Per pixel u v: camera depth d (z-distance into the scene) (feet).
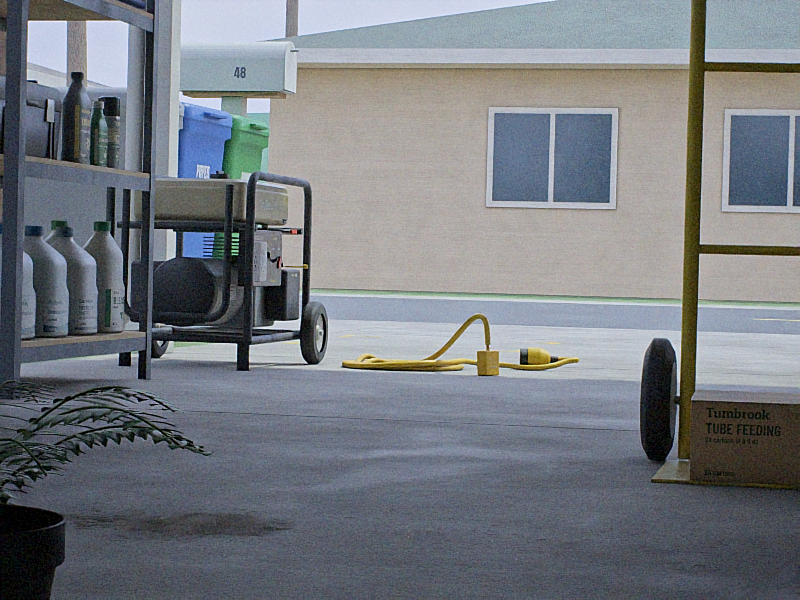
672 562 6.760
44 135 14.638
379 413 13.130
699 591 6.161
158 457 9.855
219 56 26.836
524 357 19.113
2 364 13.514
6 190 13.487
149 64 16.140
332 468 9.549
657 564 6.705
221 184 17.838
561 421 12.854
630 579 6.365
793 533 7.600
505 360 21.024
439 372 18.335
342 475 9.247
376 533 7.291
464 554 6.820
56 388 14.750
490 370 17.926
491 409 13.767
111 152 15.809
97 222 15.711
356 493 8.540
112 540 6.933
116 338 15.419
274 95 26.718
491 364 17.939
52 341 14.165
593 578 6.365
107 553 6.626
